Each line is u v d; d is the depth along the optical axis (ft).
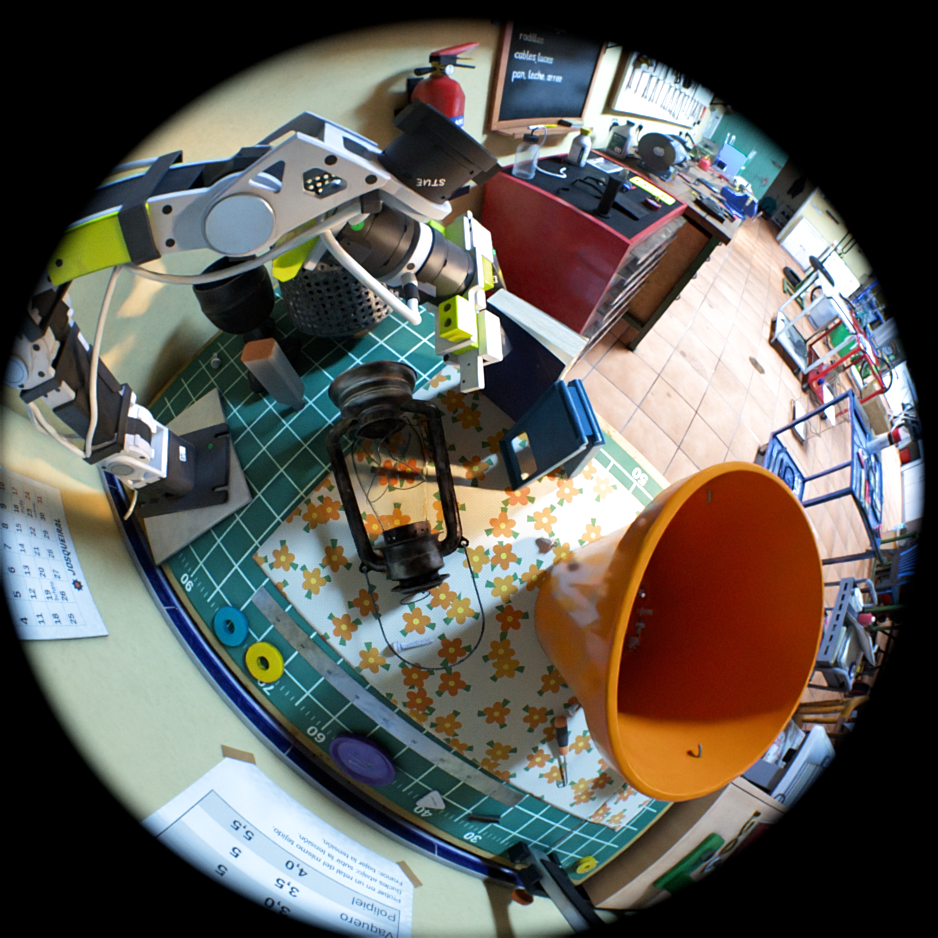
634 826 1.034
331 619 1.302
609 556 0.755
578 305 2.814
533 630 1.343
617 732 0.451
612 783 1.134
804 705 2.200
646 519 0.603
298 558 1.356
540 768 1.164
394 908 0.484
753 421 5.208
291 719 1.162
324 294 1.200
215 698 1.036
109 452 0.750
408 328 1.687
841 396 2.801
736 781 0.908
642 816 1.055
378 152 0.464
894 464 6.124
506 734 1.211
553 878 0.699
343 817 0.919
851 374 6.266
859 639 1.692
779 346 6.087
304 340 1.640
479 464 1.513
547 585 1.250
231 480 1.390
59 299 0.285
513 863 0.979
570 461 1.384
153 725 0.613
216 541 1.343
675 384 5.195
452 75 1.081
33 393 0.348
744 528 0.803
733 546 0.879
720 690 0.750
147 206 0.246
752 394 5.402
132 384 1.347
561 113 1.901
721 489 0.720
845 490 2.197
